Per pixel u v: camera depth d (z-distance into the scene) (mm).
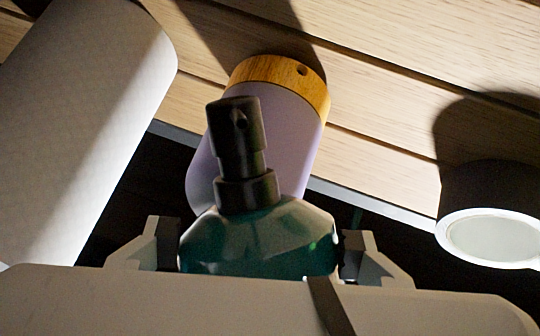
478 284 1758
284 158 390
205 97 522
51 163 368
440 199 496
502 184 449
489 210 441
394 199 564
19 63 402
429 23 376
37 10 493
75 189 379
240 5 415
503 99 410
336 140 514
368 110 465
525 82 391
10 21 520
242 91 419
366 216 1812
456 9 360
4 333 173
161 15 449
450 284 1741
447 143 469
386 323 190
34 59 401
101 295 190
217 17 432
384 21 386
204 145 403
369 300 199
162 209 1696
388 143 501
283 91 414
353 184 565
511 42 368
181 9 437
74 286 193
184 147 1822
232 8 428
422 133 468
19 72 395
